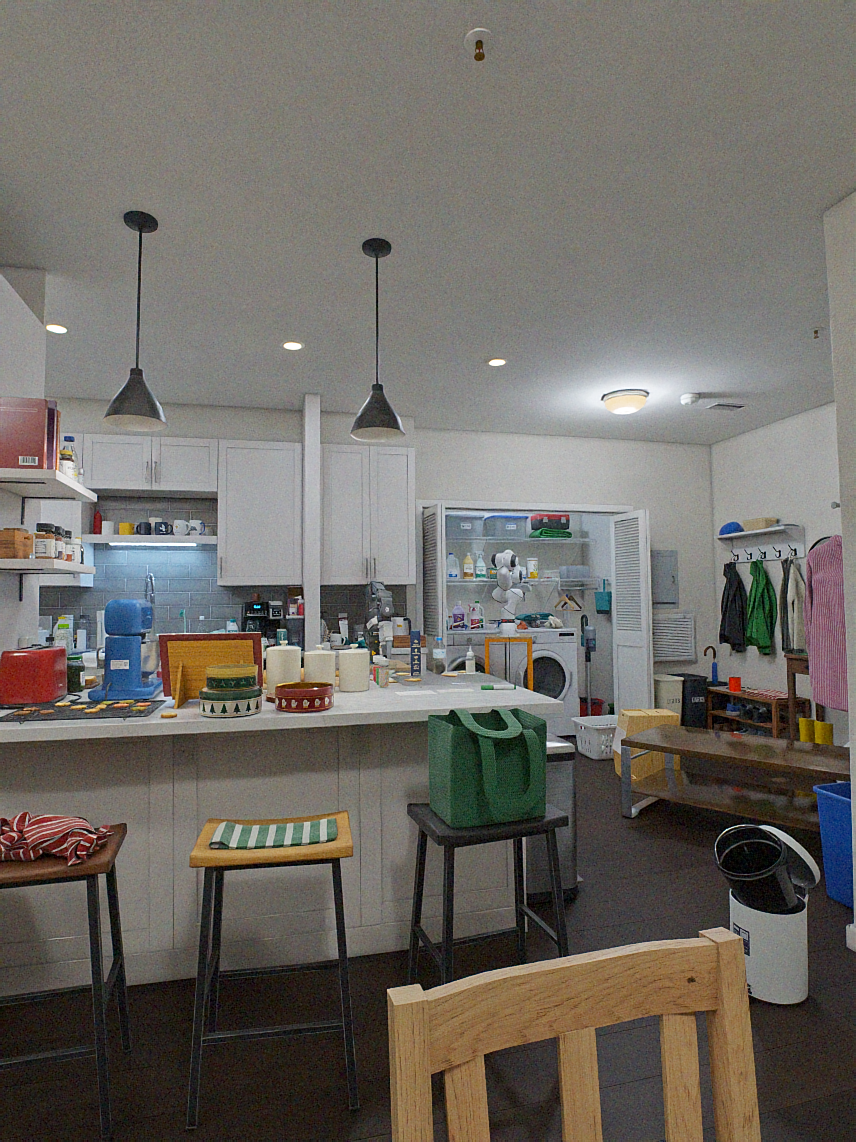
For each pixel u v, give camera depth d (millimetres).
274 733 2170
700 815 3562
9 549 2037
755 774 4359
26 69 1626
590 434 5497
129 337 3359
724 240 2485
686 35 1553
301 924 2156
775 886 1866
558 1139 1415
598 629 6285
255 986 2015
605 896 2611
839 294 2238
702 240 2486
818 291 2903
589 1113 637
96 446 4355
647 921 2399
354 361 3756
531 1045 1731
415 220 2348
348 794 2217
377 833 2233
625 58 1625
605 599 5991
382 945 2210
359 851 2215
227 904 2109
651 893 2629
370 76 1682
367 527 4764
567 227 2399
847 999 1889
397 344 3511
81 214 2270
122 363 3727
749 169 2060
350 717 1936
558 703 2098
